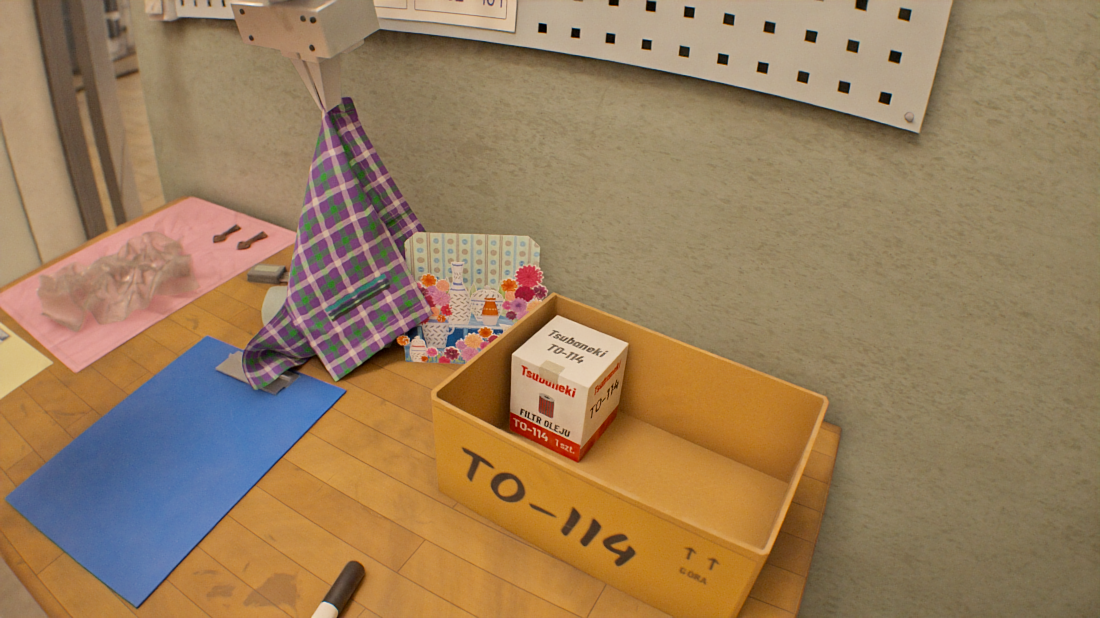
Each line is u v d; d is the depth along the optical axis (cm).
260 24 52.2
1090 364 52.7
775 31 52.9
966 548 69.6
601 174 71.0
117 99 242.1
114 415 63.0
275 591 48.6
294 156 93.8
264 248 95.4
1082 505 59.0
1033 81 45.0
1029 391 57.4
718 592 44.9
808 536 56.3
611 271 76.6
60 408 63.2
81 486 54.3
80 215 187.2
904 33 47.4
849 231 60.4
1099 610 62.8
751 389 58.9
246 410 65.7
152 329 76.8
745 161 62.4
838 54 51.1
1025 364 56.5
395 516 56.4
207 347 74.1
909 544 73.7
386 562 52.2
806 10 50.6
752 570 41.9
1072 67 42.6
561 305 67.0
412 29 70.7
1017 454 61.0
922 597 76.4
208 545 51.5
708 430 63.9
